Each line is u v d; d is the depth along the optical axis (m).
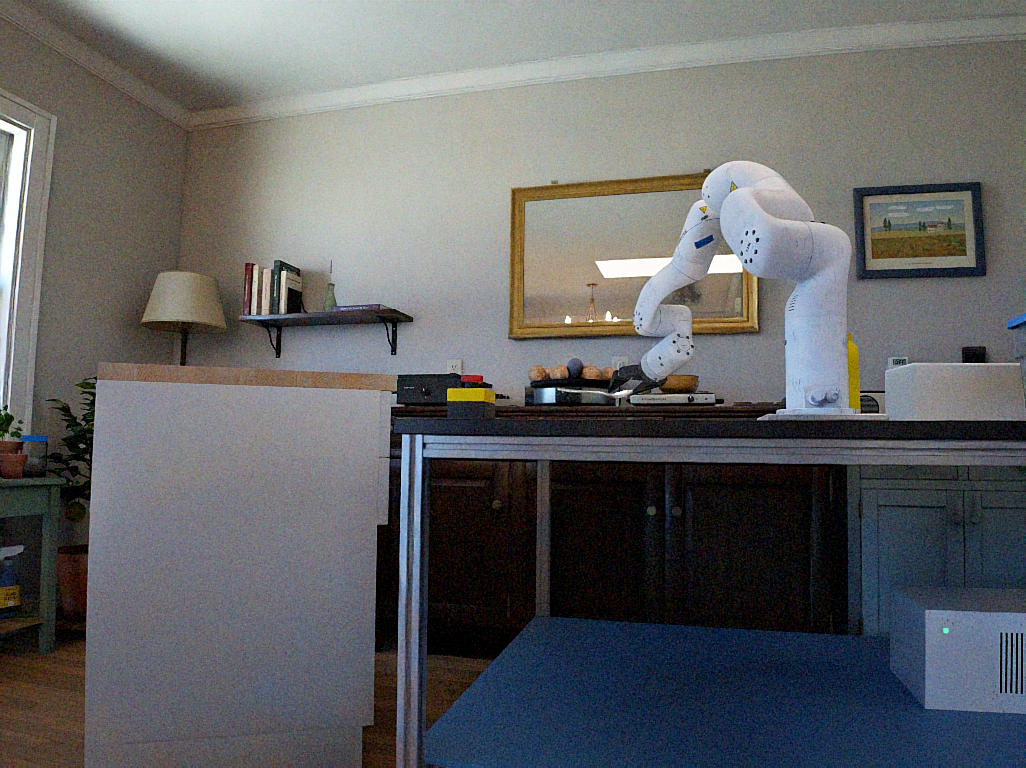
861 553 2.209
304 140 3.303
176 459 1.470
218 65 2.993
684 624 2.191
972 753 1.141
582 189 2.901
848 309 2.618
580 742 1.218
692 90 2.838
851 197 2.645
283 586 1.519
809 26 2.644
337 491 1.570
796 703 1.403
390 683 2.160
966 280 2.516
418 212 3.115
